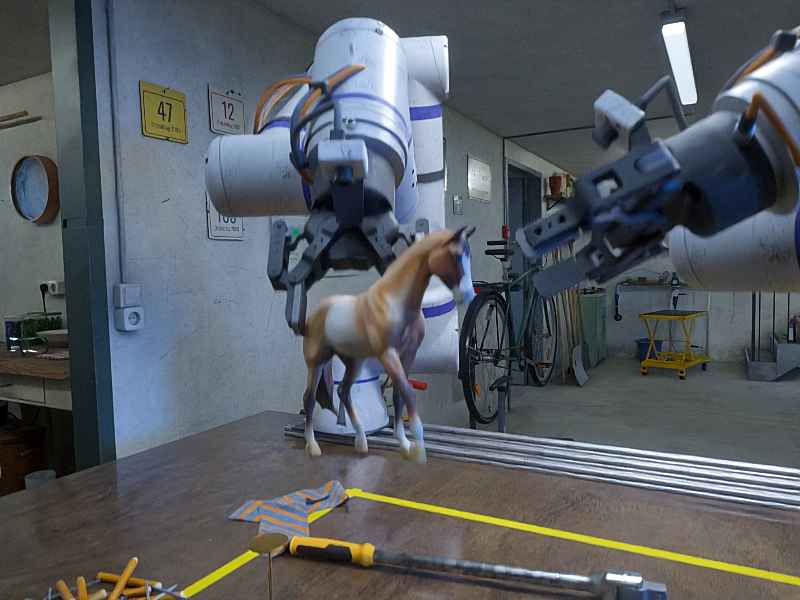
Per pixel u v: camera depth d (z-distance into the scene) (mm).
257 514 987
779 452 3619
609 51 2792
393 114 553
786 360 5613
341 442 1384
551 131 4435
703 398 5068
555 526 922
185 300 1919
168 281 1859
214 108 2010
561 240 388
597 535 888
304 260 497
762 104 339
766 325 6528
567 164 5986
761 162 376
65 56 1604
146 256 1788
